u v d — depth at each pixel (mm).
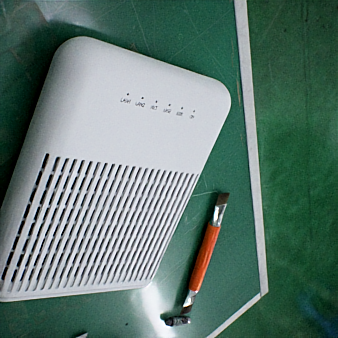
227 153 402
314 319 3032
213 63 345
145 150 301
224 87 329
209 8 320
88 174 283
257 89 1682
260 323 2579
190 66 334
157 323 456
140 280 359
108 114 271
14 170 274
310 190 2240
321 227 2489
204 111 317
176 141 314
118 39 289
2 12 242
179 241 418
